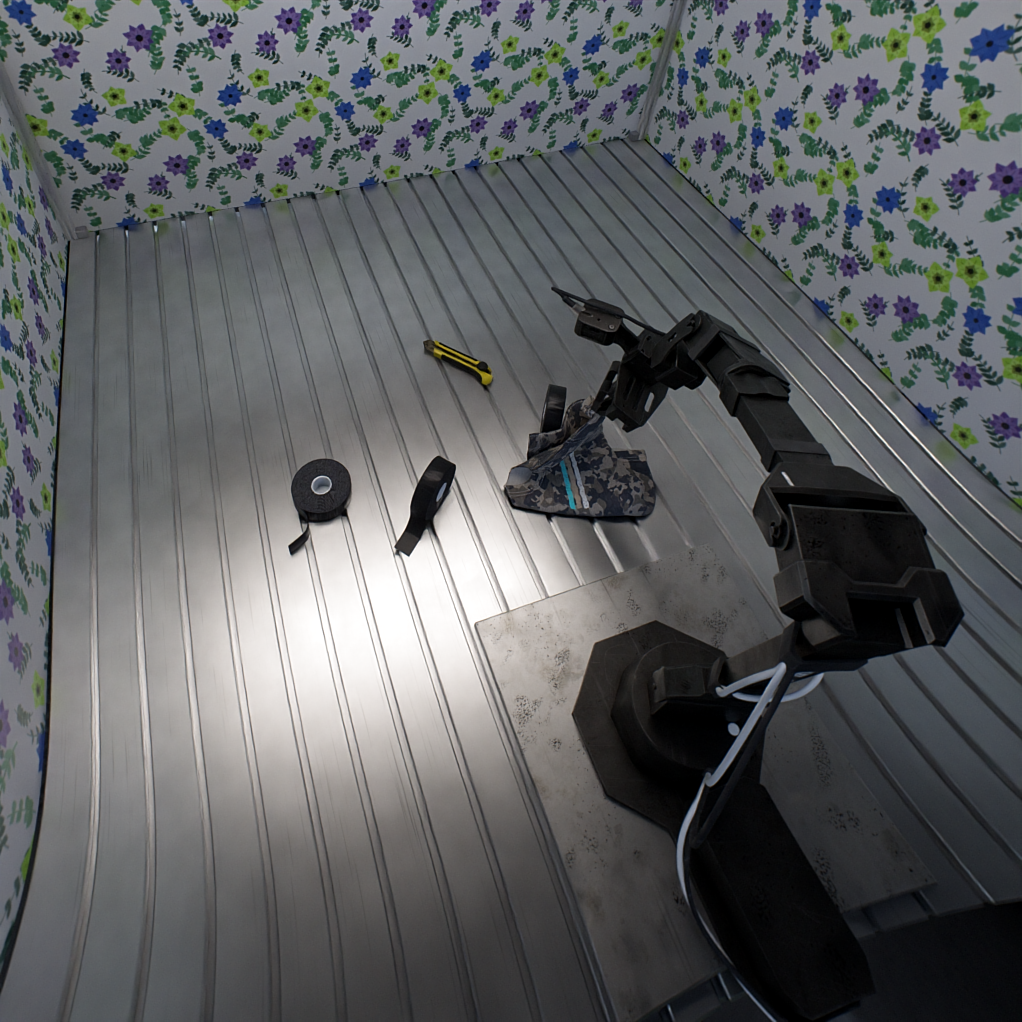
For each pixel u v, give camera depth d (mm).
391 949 618
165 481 955
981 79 872
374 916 632
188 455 985
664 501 950
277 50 1202
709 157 1417
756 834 630
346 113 1332
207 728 740
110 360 1109
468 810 690
